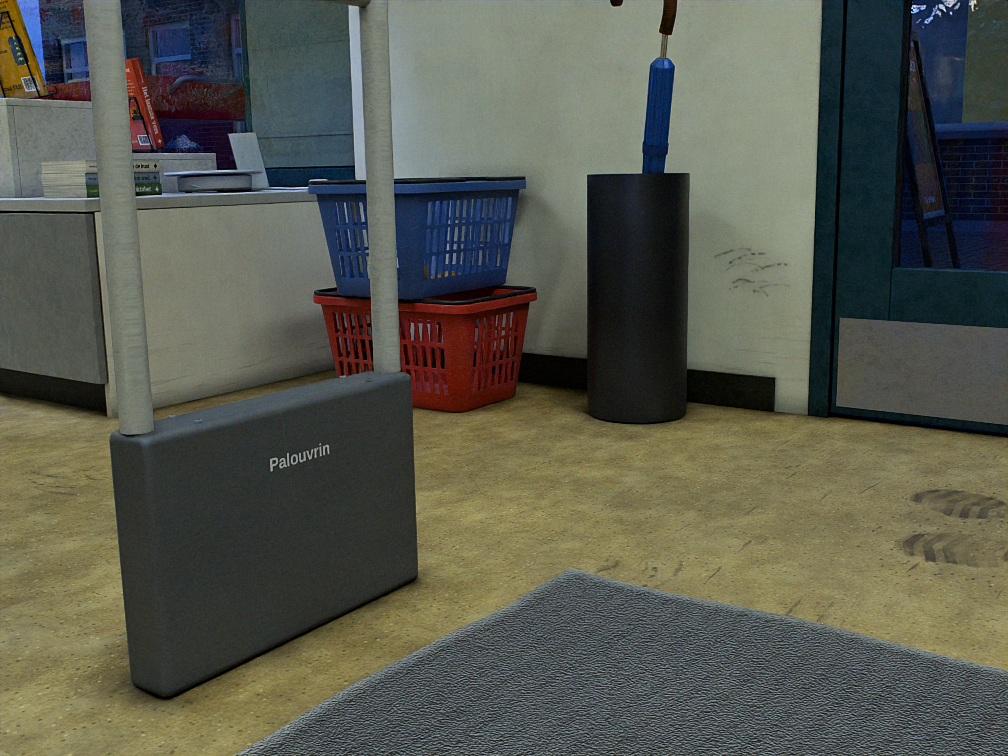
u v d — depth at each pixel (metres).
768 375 2.209
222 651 1.083
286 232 2.599
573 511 1.590
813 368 2.147
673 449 1.929
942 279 1.983
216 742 0.959
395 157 2.682
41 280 2.286
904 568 1.342
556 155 2.413
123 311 0.974
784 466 1.807
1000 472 1.749
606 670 1.071
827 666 1.063
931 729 0.947
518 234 2.507
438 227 2.191
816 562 1.368
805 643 1.113
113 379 2.248
